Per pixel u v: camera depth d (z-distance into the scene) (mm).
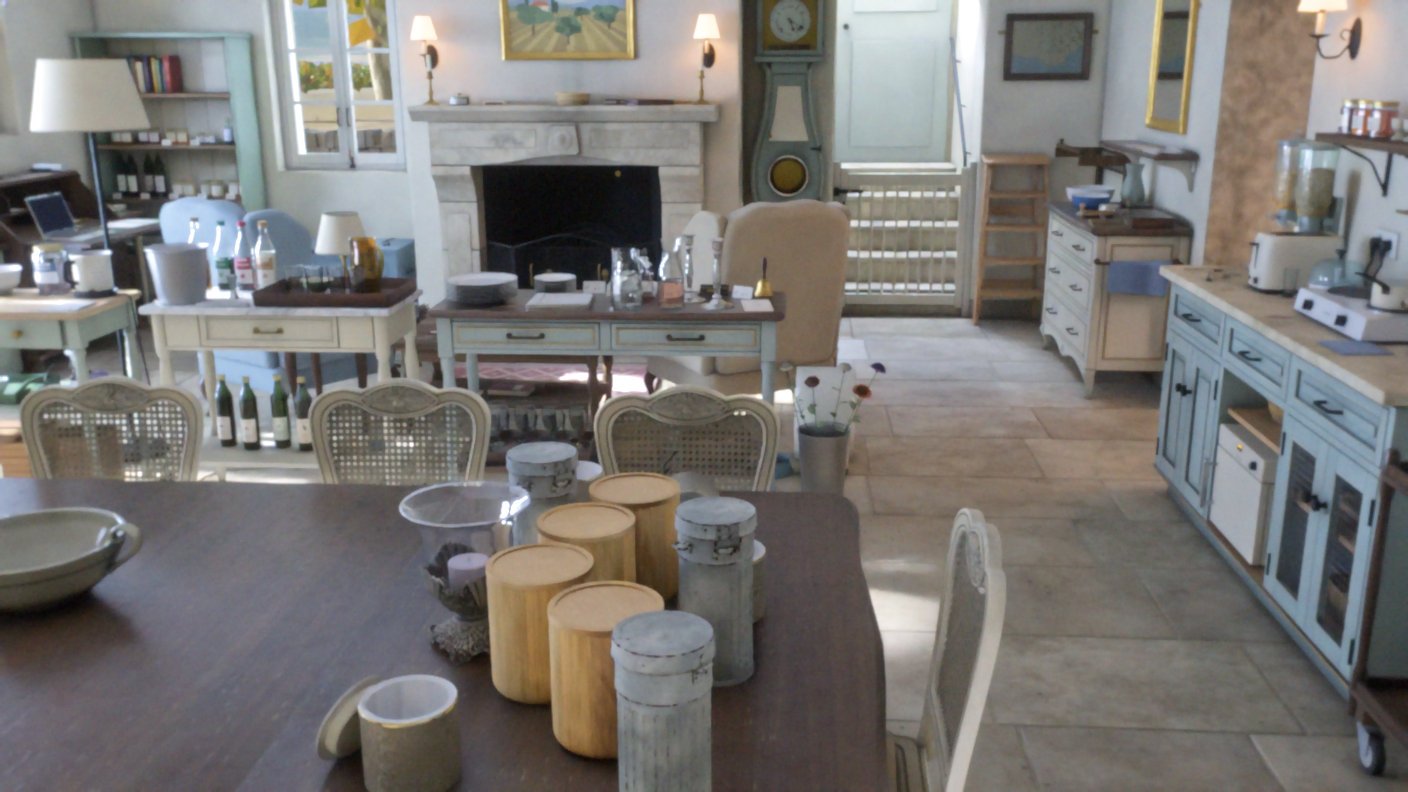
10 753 1716
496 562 1854
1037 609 3866
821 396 5217
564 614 1680
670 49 7172
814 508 2619
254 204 8043
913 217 8791
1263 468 3800
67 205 7359
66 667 1956
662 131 7027
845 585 2238
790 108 7592
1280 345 3552
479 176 7370
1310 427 3440
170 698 1859
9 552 2268
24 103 7286
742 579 1853
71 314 4527
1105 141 6835
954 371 6775
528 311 4416
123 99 4980
